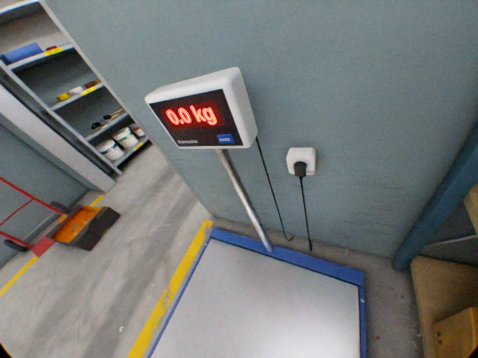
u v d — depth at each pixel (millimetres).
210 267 1005
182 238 1268
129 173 2277
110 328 997
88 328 1037
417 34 299
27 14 1754
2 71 1577
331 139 490
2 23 1621
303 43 363
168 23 438
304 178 642
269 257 939
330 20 326
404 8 284
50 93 1960
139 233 1447
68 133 2100
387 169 494
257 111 514
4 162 1714
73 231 1748
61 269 1445
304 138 520
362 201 616
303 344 683
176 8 408
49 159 1956
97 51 590
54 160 1903
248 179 785
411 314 678
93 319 1065
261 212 969
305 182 655
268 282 860
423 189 497
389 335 660
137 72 588
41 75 1895
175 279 1071
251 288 866
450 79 322
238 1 356
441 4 266
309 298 771
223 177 856
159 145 869
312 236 939
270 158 634
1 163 1698
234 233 1158
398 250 727
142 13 446
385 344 648
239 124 362
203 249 1099
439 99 347
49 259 1579
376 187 551
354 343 644
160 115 436
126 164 2506
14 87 1740
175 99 378
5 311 1316
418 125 391
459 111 349
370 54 338
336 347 651
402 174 488
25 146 1826
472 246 576
